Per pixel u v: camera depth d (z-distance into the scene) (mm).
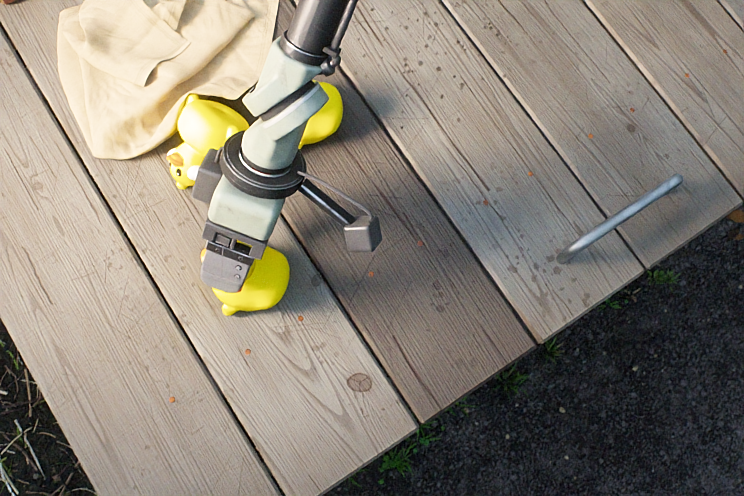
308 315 740
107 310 729
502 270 765
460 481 1632
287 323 736
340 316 741
